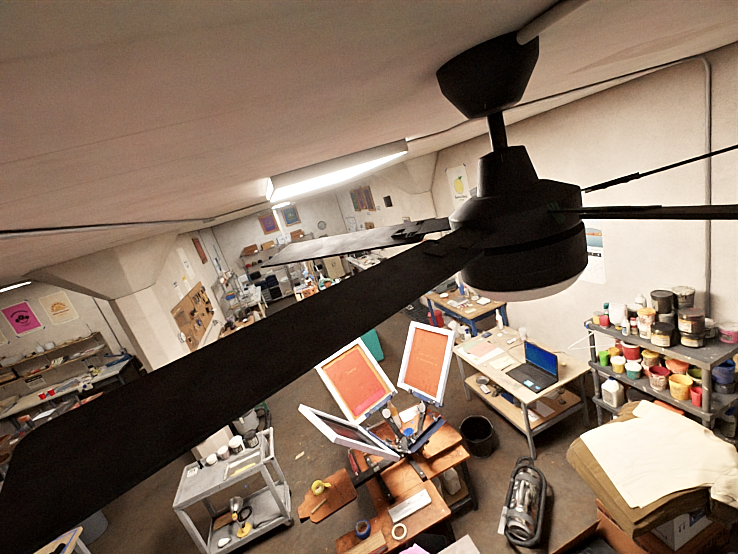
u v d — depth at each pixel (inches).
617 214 13.91
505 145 20.58
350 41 12.12
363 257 348.37
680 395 83.97
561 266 19.09
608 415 127.88
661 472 71.28
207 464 122.26
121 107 11.72
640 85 82.91
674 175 83.05
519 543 91.05
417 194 204.14
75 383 238.70
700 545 76.89
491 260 20.08
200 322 211.52
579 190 19.15
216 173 31.78
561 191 18.83
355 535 88.35
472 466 124.30
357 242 29.82
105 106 11.28
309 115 20.86
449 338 105.47
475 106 19.31
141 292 145.02
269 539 120.45
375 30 11.86
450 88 19.27
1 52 7.28
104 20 7.28
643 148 87.26
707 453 71.49
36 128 11.32
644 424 82.79
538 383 113.51
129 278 136.08
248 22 9.00
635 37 28.60
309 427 173.30
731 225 76.30
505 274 19.90
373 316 13.19
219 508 140.44
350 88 17.86
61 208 25.77
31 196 19.68
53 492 8.18
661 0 19.49
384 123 32.98
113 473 8.40
